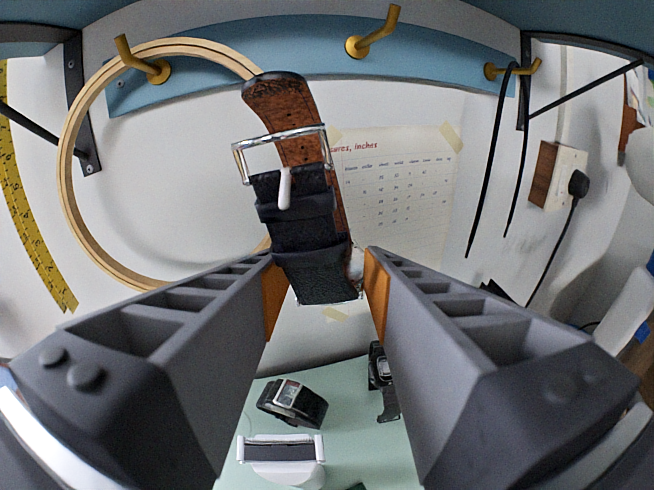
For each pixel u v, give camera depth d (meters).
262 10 0.119
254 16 0.121
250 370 0.051
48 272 0.125
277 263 0.073
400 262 0.076
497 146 0.221
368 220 0.231
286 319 0.276
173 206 0.179
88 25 0.076
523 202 0.279
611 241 0.574
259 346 0.060
